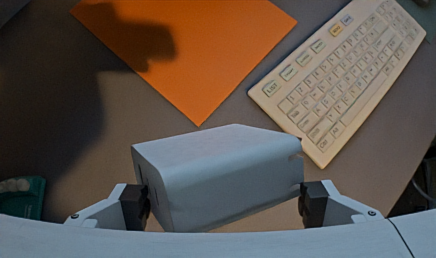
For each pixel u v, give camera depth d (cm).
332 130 38.6
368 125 40.6
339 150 39.4
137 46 41.7
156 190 11.9
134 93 40.3
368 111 40.0
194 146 13.8
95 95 40.0
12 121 38.4
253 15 44.0
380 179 38.5
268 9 44.5
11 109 38.9
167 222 11.3
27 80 40.3
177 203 10.6
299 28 44.5
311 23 44.9
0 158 36.7
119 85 40.6
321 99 40.1
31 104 39.2
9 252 6.8
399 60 42.8
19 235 7.6
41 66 41.0
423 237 7.2
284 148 12.9
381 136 40.2
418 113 41.6
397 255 6.7
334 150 38.2
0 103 39.0
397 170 38.9
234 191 11.8
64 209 35.5
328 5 46.2
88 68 41.1
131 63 40.9
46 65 41.1
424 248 6.7
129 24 42.7
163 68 40.9
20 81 40.2
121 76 41.0
